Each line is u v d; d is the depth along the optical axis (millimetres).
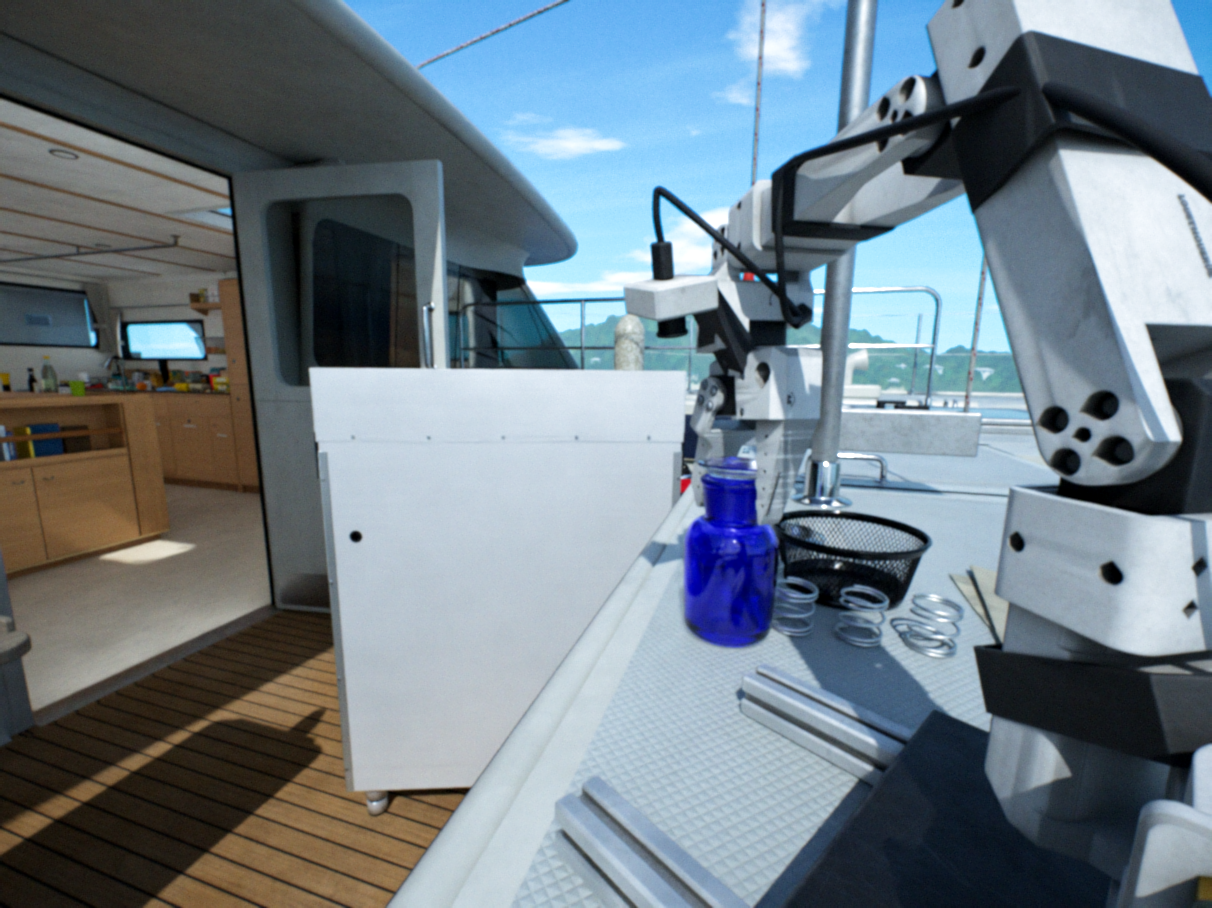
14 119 1949
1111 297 110
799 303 294
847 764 218
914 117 151
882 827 163
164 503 3440
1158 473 111
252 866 1185
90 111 1687
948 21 145
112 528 3172
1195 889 70
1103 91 119
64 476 2939
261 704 1756
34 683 1870
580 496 1180
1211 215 121
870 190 225
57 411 3021
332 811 1334
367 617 1199
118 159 2316
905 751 195
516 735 244
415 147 2160
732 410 310
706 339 301
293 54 1536
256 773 1457
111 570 2915
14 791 1388
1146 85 125
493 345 4227
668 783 213
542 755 230
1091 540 112
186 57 1533
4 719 1585
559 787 212
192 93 1741
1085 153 119
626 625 348
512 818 197
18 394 3446
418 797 1380
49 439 2926
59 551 2939
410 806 1351
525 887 170
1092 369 112
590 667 303
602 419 1152
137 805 1347
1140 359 107
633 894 151
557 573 1208
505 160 2419
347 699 1230
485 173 2473
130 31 1417
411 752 1264
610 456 1168
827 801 205
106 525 3142
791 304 272
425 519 1168
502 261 3814
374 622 1202
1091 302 112
